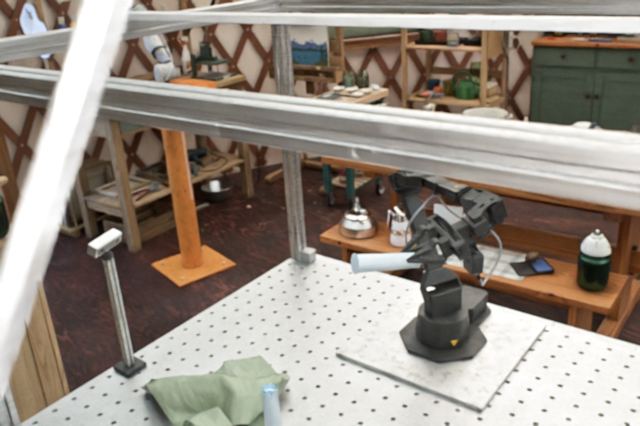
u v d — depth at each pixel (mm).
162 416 1474
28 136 4354
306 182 5119
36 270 250
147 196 4183
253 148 5441
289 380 1565
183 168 3616
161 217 4345
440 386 1492
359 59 5526
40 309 2291
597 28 880
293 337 1735
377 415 1431
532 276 2606
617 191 438
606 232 3955
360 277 2017
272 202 4769
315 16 1156
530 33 5583
